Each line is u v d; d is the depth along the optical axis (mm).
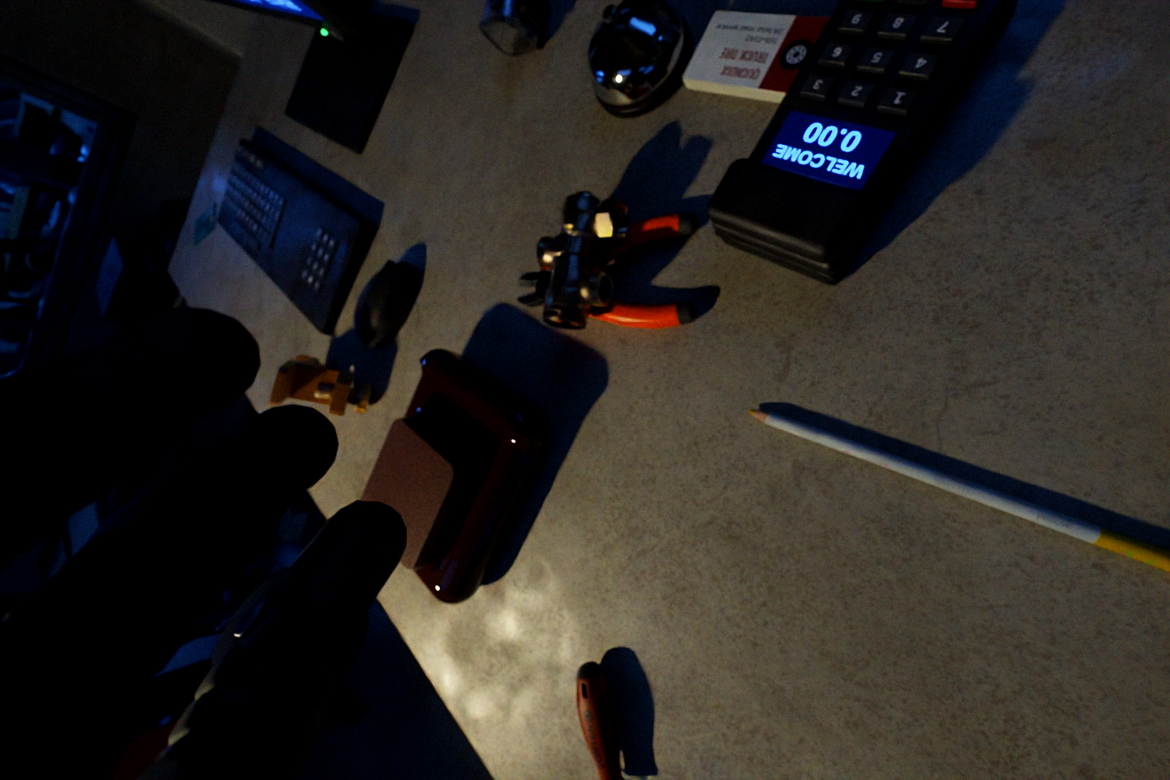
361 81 585
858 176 249
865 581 256
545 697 354
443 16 532
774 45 308
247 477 82
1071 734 208
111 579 65
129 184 1321
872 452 254
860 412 267
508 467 350
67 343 1398
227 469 81
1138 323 213
